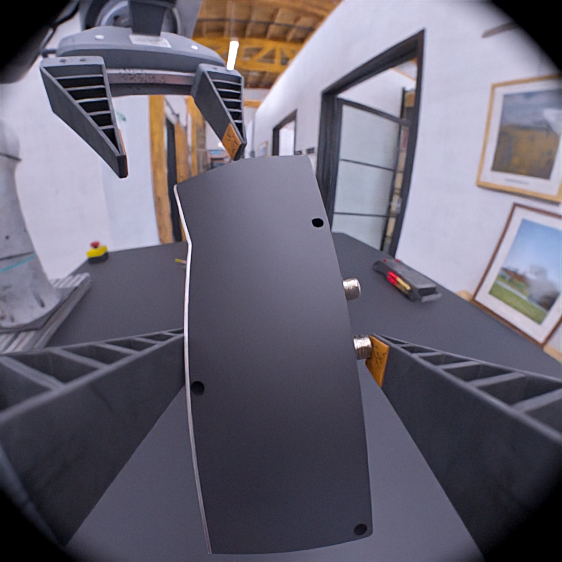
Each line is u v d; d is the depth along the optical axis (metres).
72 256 1.036
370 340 0.091
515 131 0.431
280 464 0.059
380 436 0.216
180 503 0.140
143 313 0.422
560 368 0.251
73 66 0.062
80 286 0.449
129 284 0.532
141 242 1.626
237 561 0.101
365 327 0.422
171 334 0.075
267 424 0.064
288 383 0.070
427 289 0.513
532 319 0.452
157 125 1.643
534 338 0.436
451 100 0.637
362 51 1.030
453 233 0.817
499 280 0.577
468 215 0.725
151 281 0.555
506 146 0.480
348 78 1.268
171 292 0.509
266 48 4.210
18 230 0.246
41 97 0.570
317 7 1.393
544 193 0.398
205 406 0.066
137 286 0.525
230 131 0.119
